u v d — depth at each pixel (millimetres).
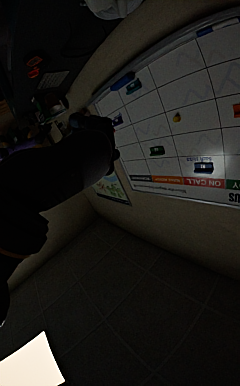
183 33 210
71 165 82
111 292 1110
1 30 299
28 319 1000
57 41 309
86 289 1219
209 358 398
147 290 1012
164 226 1037
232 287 720
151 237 1342
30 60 316
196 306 740
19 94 522
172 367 435
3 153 697
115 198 1359
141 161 762
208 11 151
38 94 635
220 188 502
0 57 451
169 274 1062
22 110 715
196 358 433
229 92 284
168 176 685
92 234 2026
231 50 199
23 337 795
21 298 1294
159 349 572
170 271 1083
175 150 562
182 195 691
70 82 710
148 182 832
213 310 656
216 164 460
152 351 574
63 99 935
